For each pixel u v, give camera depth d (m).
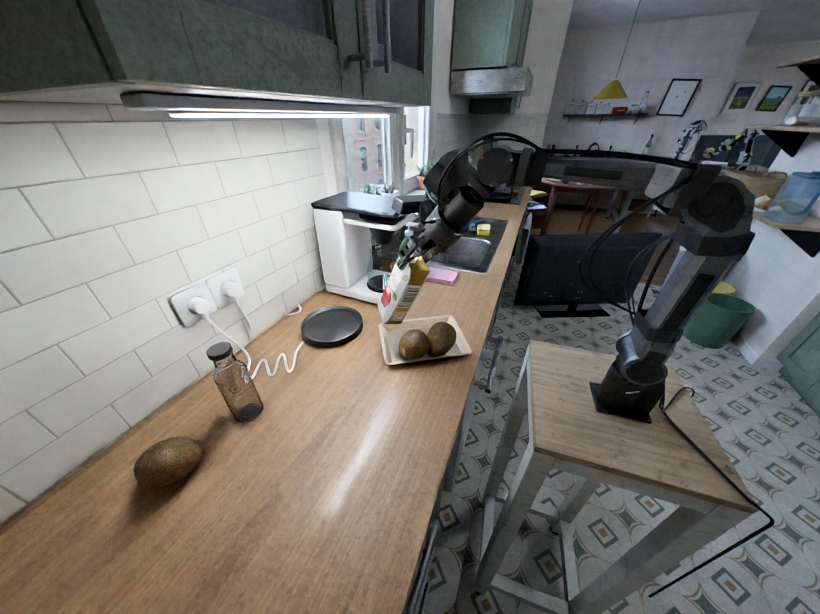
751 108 5.696
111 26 0.201
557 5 2.140
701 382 1.814
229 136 0.641
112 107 0.462
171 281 0.595
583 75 4.442
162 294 0.584
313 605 0.368
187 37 0.242
